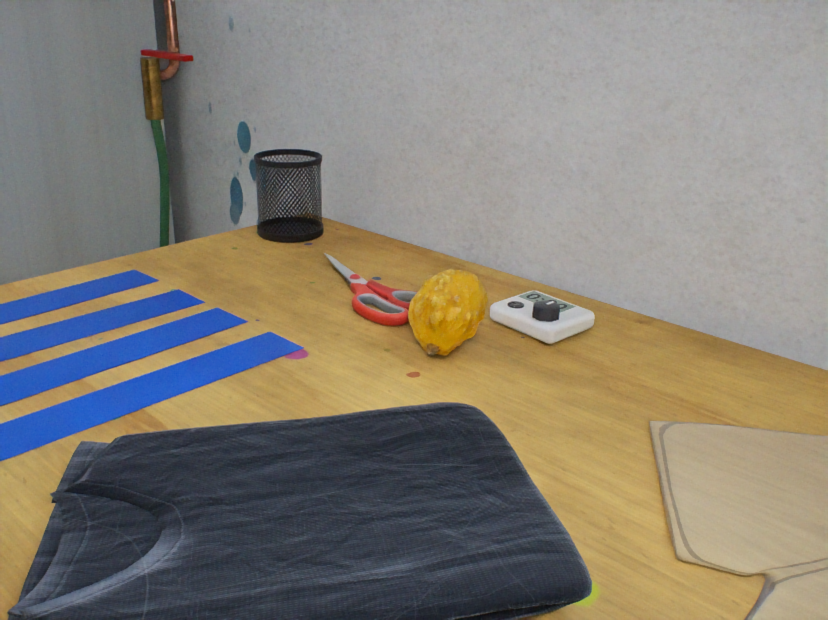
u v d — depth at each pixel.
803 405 0.635
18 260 1.158
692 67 0.725
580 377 0.670
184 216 1.369
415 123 0.965
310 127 1.093
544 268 0.894
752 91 0.696
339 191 1.088
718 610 0.425
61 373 0.650
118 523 0.464
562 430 0.591
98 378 0.646
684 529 0.478
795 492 0.518
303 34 1.054
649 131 0.769
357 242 0.993
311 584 0.403
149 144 1.260
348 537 0.446
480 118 0.898
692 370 0.688
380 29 0.963
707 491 0.516
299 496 0.486
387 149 1.007
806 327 0.718
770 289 0.731
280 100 1.120
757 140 0.704
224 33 1.165
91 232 1.229
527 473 0.511
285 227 1.033
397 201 1.019
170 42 1.170
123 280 0.848
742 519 0.490
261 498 0.483
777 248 0.717
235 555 0.430
